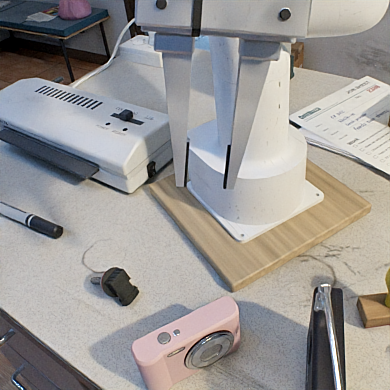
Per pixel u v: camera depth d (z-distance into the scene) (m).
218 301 0.379
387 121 0.654
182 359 0.365
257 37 0.253
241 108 0.277
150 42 0.916
